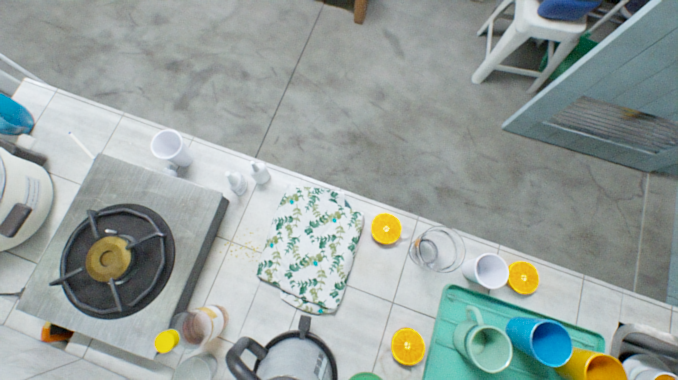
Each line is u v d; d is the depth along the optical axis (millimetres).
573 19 1368
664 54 1028
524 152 1686
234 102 1747
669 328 733
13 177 679
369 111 1739
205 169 819
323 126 1715
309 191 795
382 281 754
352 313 736
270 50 1829
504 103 1755
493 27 1876
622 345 871
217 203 708
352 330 728
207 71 1793
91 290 660
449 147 1690
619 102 1275
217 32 1856
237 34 1854
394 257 768
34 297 658
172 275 670
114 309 637
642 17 942
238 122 1718
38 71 1787
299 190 787
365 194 1625
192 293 745
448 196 1625
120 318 648
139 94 1755
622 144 1518
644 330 729
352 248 744
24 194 699
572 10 1302
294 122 1720
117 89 1762
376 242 776
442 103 1753
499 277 685
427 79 1789
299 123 1719
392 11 1899
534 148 1692
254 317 733
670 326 734
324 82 1780
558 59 1523
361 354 715
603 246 1568
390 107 1745
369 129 1713
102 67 1795
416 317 735
